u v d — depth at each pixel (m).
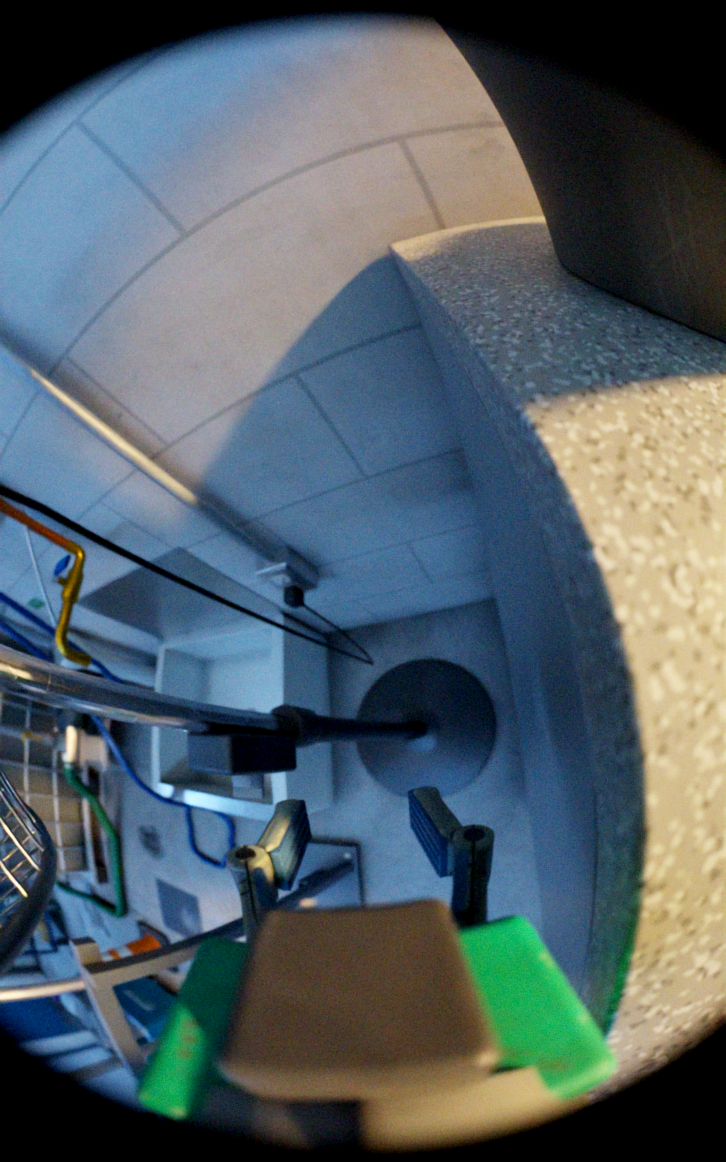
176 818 1.089
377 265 0.229
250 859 0.090
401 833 0.796
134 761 1.299
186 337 0.275
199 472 0.463
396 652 1.025
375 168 0.134
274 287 0.243
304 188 0.150
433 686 0.916
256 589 0.823
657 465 0.059
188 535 0.601
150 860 1.048
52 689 0.144
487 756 0.790
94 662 0.798
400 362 0.334
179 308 0.242
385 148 0.114
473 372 0.126
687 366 0.061
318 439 0.434
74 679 0.161
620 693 0.051
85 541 0.573
